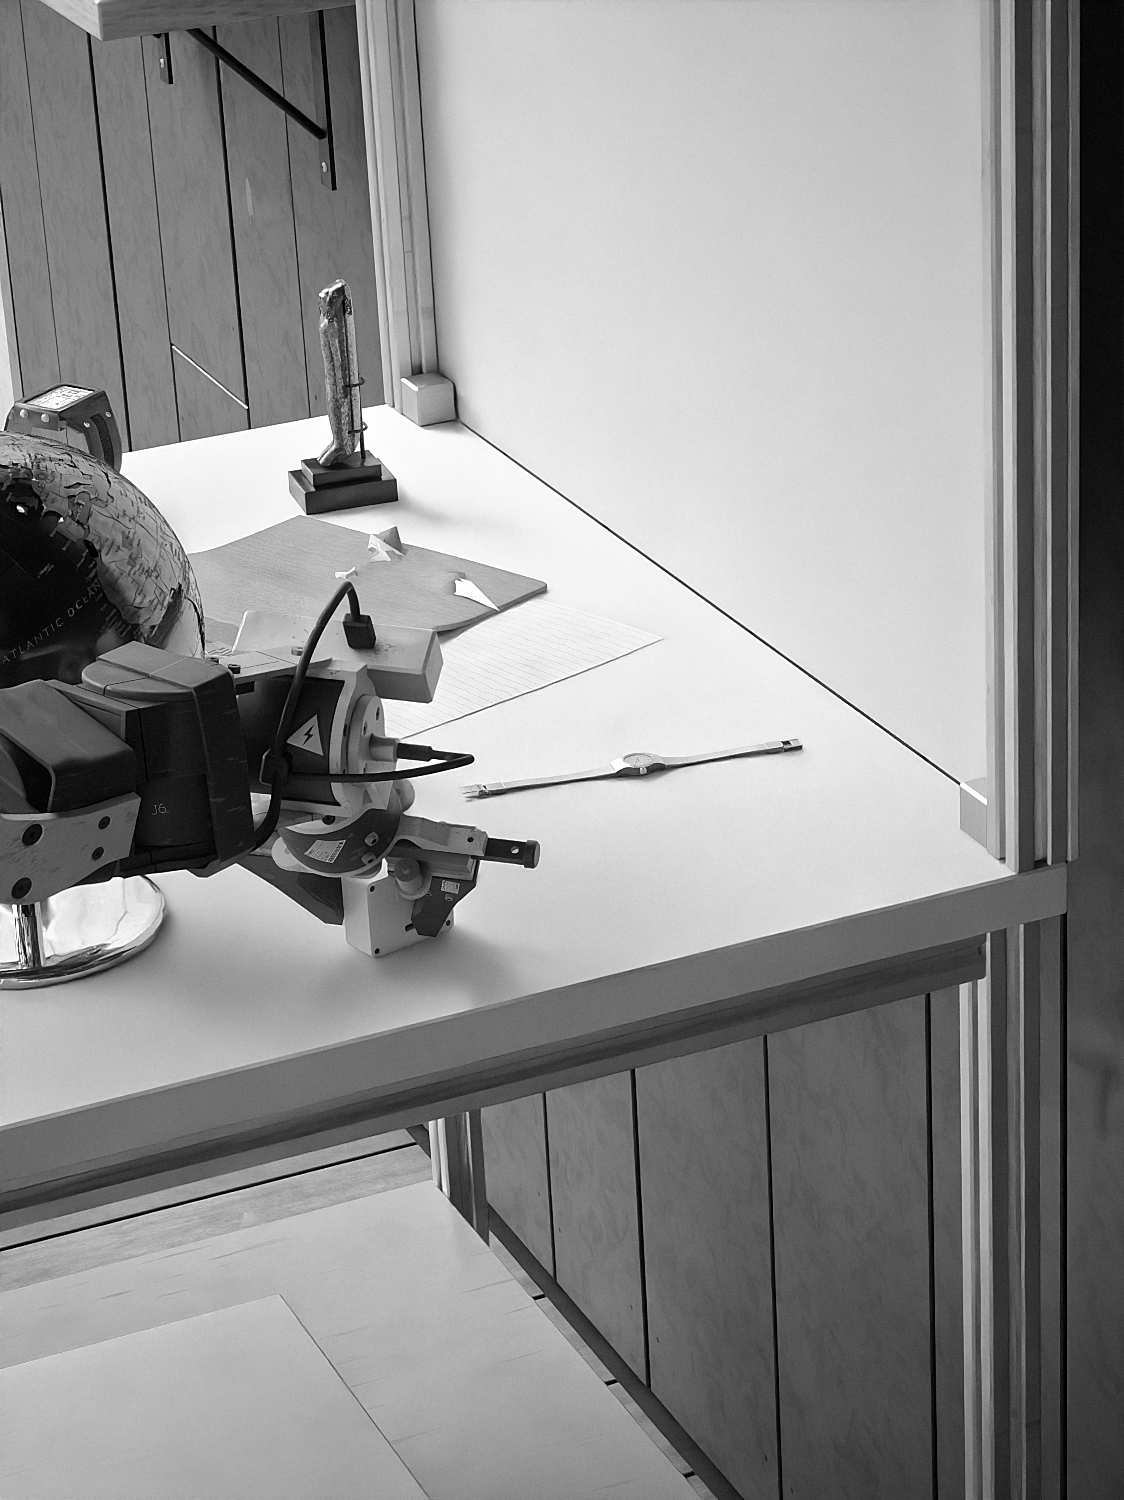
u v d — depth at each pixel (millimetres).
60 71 3733
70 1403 2355
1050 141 1768
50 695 1604
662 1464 2500
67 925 1891
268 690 1676
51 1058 1784
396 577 2315
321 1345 2651
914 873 1916
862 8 1933
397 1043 1795
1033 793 1895
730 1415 2805
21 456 1800
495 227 2453
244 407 3403
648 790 2023
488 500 2441
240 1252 2770
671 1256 2850
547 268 2387
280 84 3131
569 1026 1831
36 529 1770
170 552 1822
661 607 2259
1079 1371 2263
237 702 1675
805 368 2079
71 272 3848
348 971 1849
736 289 2139
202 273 3435
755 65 2058
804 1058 2544
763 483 2159
